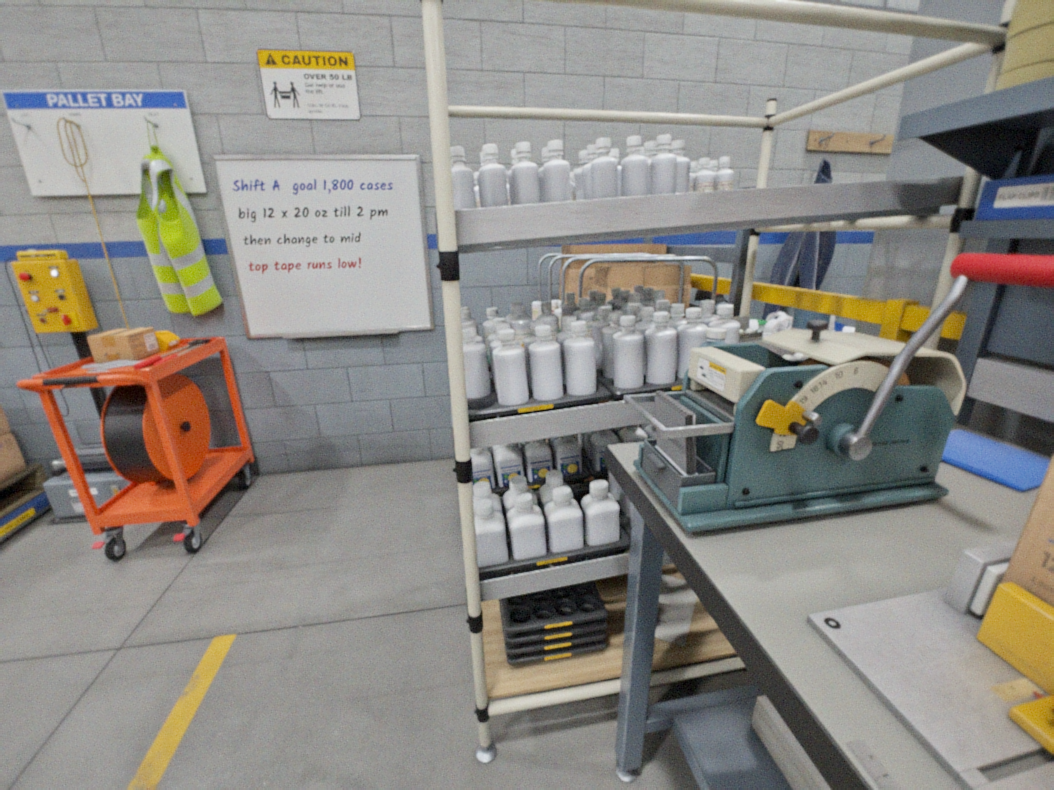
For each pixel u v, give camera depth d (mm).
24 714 1223
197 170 2023
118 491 2130
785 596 479
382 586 1715
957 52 852
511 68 2132
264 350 2348
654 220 796
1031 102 558
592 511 1026
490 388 1005
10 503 2109
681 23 2192
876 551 544
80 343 2112
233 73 1949
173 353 1932
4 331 2104
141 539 1997
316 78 2008
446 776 1089
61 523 2106
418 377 2539
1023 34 617
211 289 2142
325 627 1530
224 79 1950
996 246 822
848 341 620
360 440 2598
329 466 2616
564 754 1135
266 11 1898
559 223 769
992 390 851
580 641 1169
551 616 1190
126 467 1823
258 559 1867
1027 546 383
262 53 1942
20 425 2250
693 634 1261
